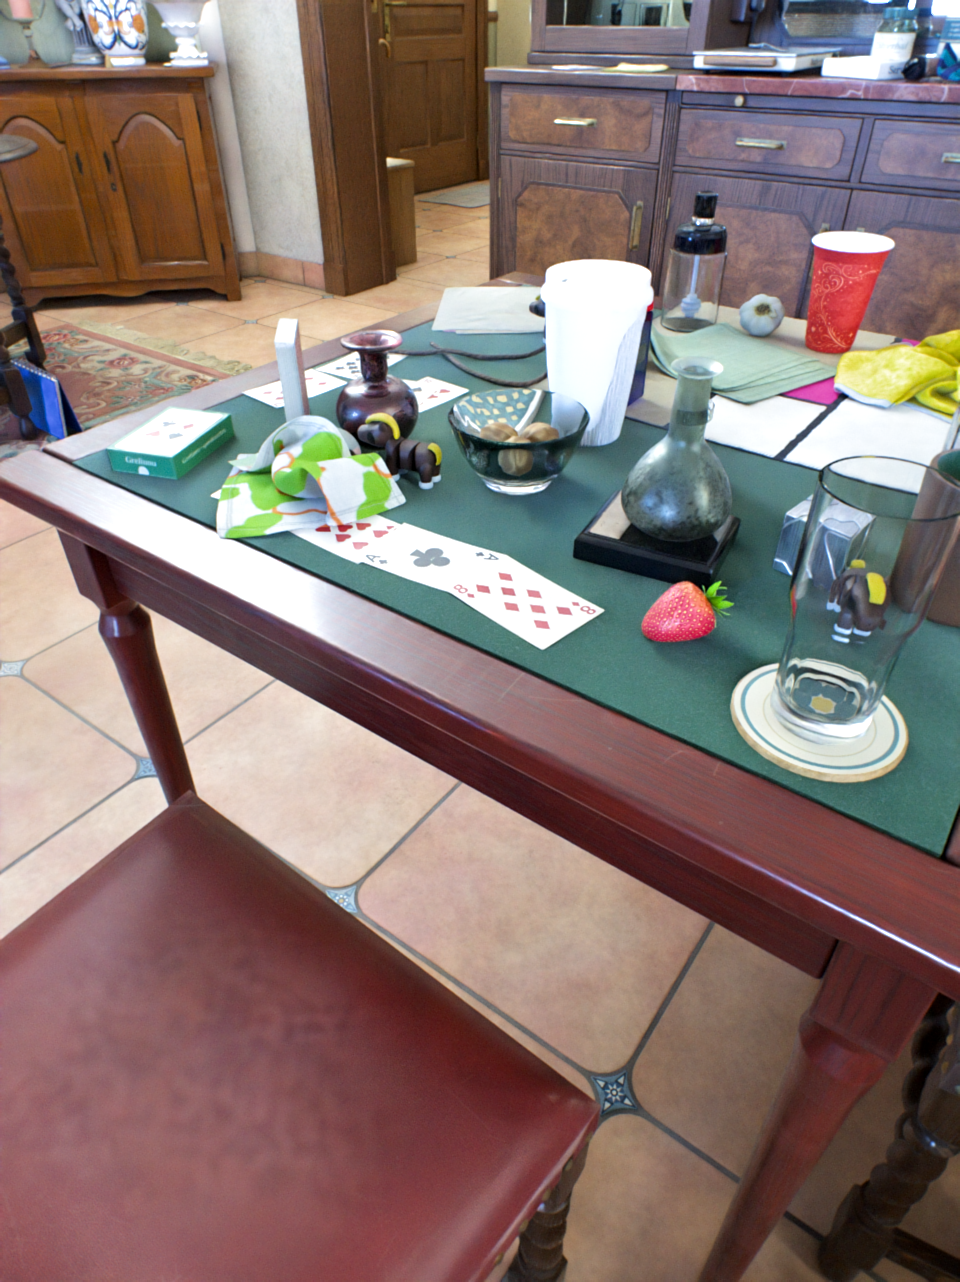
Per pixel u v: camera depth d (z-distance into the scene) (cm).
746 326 94.5
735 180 207.4
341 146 339.1
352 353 92.0
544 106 226.5
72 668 163.0
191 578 56.1
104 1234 48.0
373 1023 57.5
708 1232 87.5
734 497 64.6
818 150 193.4
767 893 37.4
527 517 62.2
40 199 327.3
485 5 555.2
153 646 82.1
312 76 324.7
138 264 347.9
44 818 132.8
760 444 72.1
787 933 44.7
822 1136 50.7
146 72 308.4
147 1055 56.2
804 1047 47.2
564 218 238.7
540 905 119.4
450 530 60.8
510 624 51.4
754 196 206.6
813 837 38.1
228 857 69.3
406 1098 53.5
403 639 50.2
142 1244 47.5
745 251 213.7
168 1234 47.9
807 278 208.3
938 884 36.1
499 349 92.7
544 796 51.8
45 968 61.0
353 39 325.4
